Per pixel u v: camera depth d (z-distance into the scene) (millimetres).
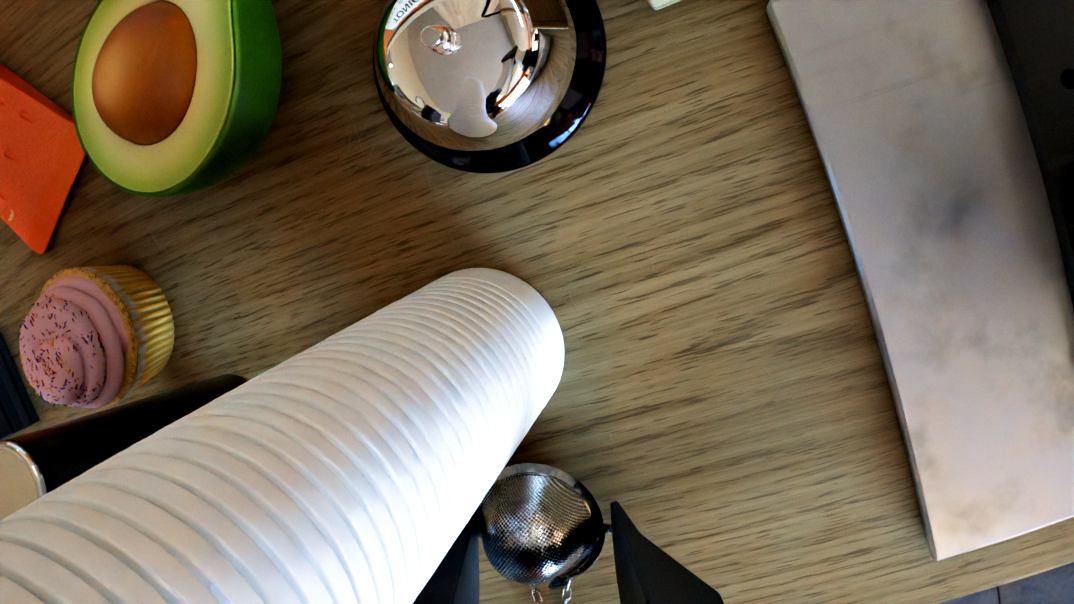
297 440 134
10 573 81
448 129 238
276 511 115
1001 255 226
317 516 121
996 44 211
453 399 182
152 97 231
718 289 263
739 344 266
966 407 240
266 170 294
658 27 247
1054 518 240
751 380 268
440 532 159
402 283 291
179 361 326
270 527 112
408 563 142
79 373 278
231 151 250
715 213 258
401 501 144
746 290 261
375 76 269
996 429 239
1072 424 232
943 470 247
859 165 232
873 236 236
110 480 106
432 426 167
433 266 286
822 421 265
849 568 275
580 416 287
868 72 224
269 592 103
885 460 263
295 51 279
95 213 320
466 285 251
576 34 244
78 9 299
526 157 262
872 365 256
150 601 87
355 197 287
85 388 285
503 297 254
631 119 257
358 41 273
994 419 239
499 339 224
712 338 268
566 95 250
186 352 324
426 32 210
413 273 289
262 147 292
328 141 285
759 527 280
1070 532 250
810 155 245
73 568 86
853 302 253
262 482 118
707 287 264
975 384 238
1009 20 200
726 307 264
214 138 243
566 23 233
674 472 283
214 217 305
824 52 226
